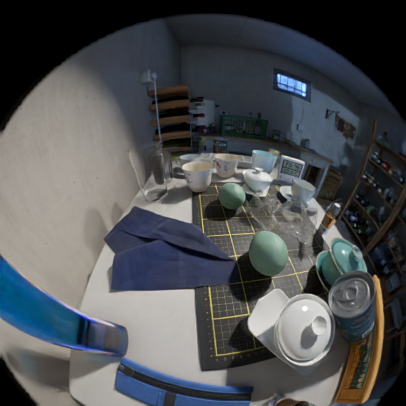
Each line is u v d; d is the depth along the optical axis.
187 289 0.203
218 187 0.393
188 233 0.253
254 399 0.096
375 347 0.055
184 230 0.257
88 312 0.166
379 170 0.760
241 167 0.518
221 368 0.129
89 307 0.172
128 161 0.491
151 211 0.313
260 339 0.136
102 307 0.175
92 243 0.344
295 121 1.201
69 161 0.202
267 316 0.157
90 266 0.332
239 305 0.184
